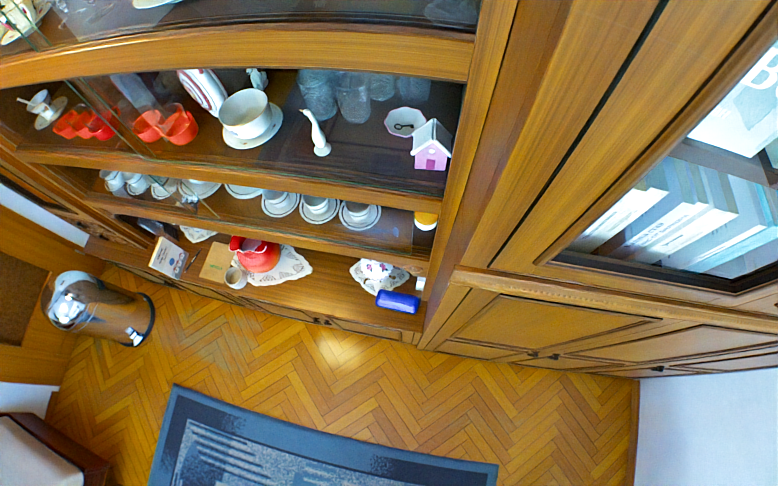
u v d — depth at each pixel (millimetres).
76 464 1192
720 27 95
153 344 1820
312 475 1523
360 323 1315
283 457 1561
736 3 83
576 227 265
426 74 318
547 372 1695
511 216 281
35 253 1482
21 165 740
